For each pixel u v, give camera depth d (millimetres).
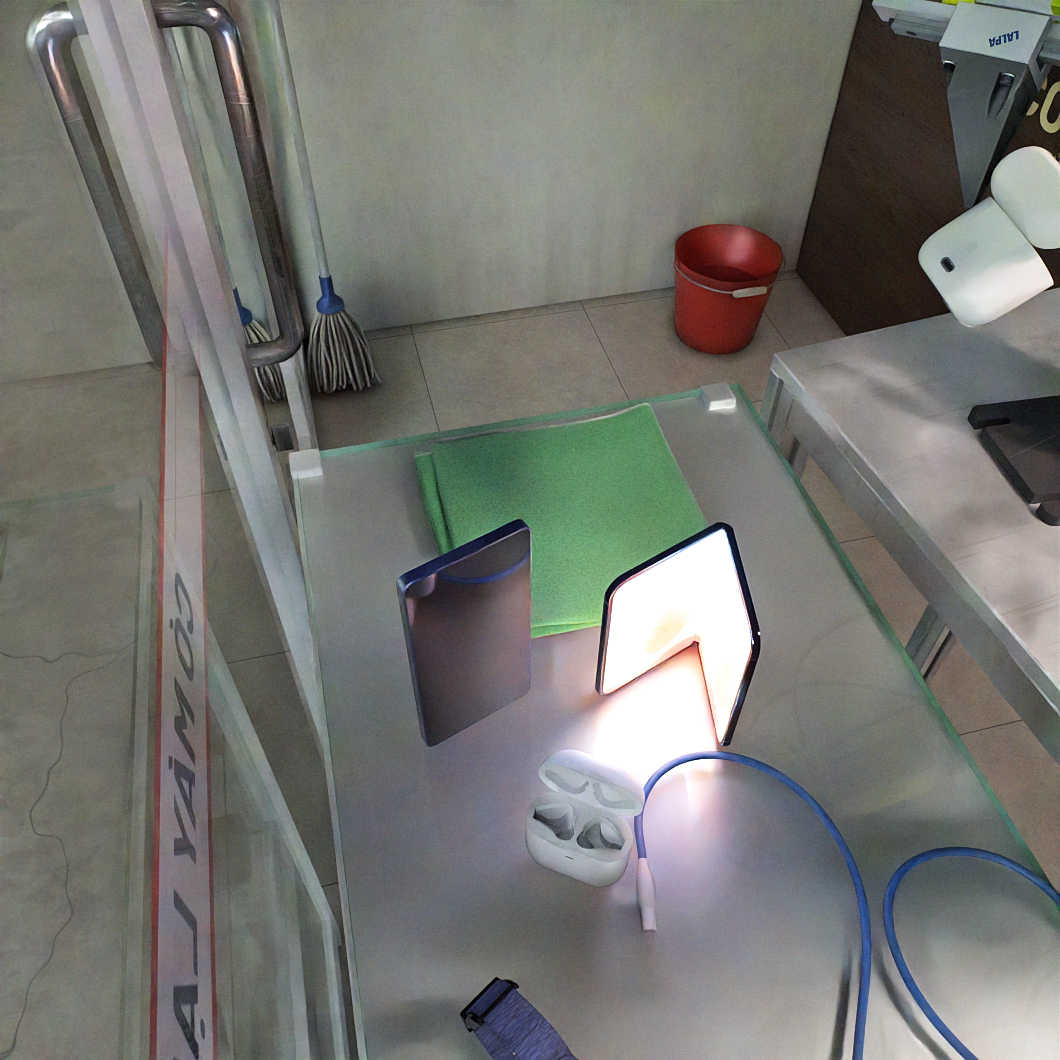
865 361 826
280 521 1060
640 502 715
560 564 674
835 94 2443
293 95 2001
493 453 750
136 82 695
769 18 2254
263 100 2111
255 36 2012
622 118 2349
